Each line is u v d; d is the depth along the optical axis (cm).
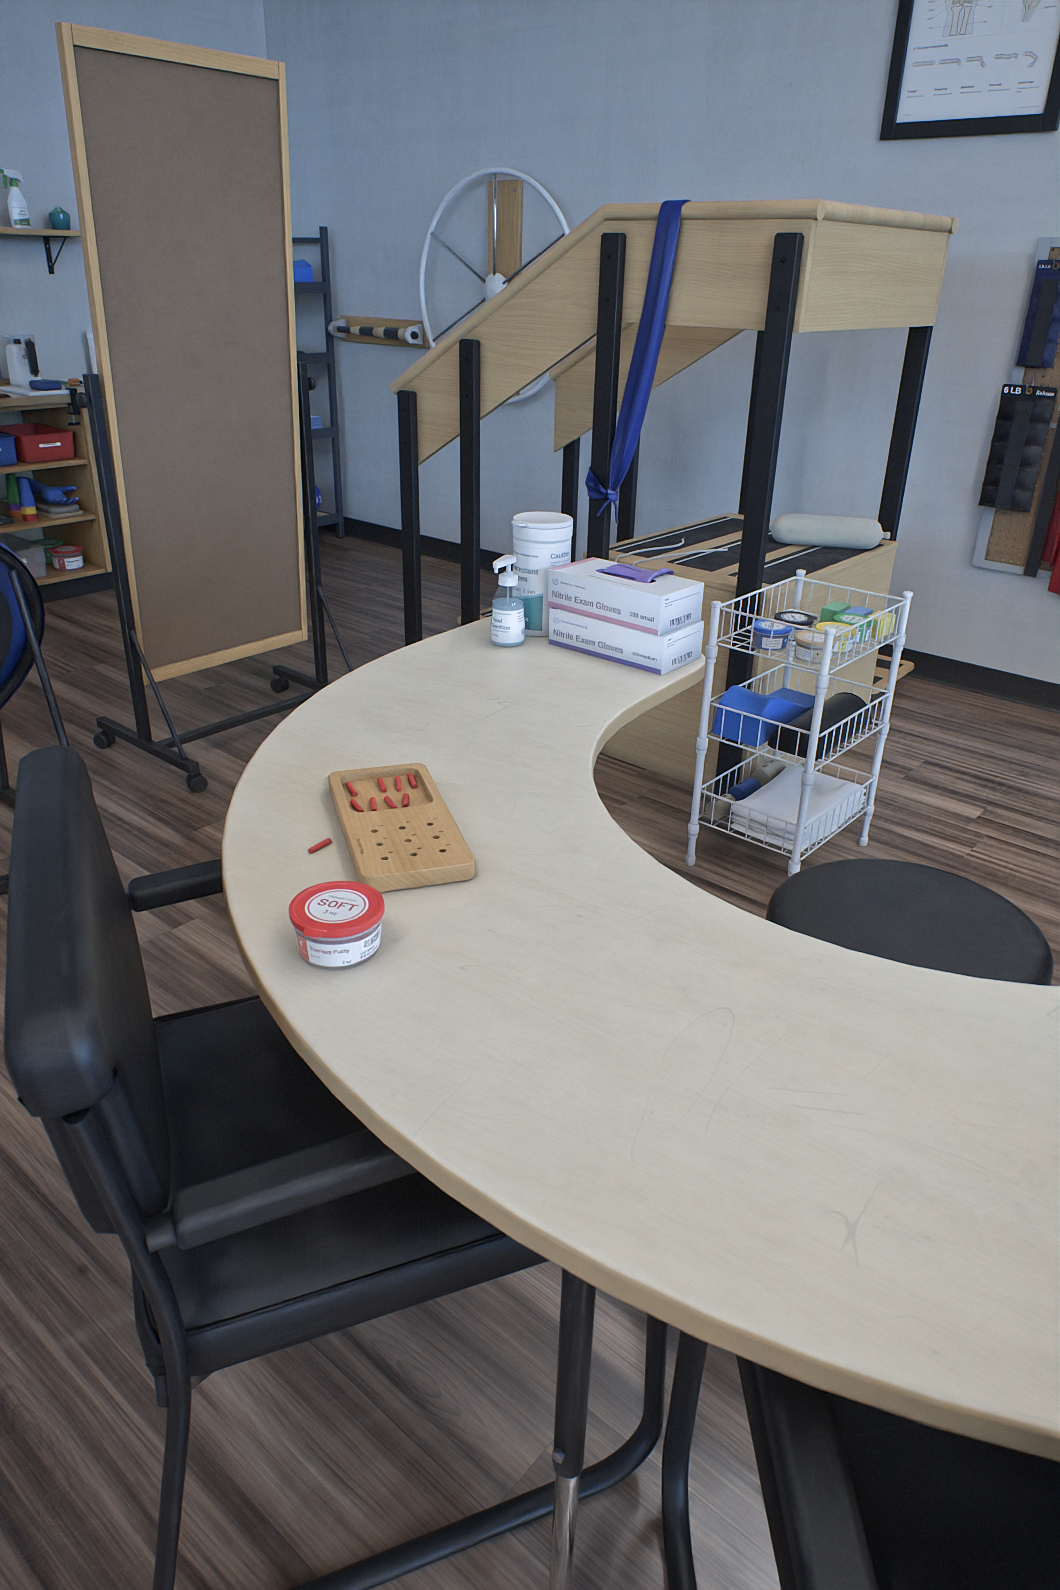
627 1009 96.0
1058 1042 93.2
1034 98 314.8
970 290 343.4
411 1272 105.2
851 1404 91.5
